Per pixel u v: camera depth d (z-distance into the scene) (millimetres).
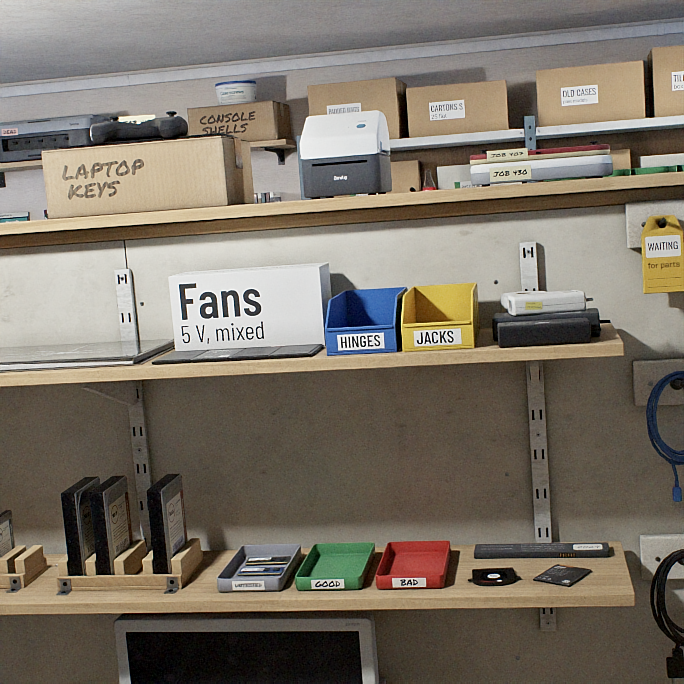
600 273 1741
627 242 1715
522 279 1748
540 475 1786
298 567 1767
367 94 3873
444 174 4102
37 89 4397
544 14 3686
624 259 1732
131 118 1854
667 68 3729
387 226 1782
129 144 1784
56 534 1946
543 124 3801
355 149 1745
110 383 1758
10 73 4150
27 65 3969
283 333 1708
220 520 1895
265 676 1725
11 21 3068
